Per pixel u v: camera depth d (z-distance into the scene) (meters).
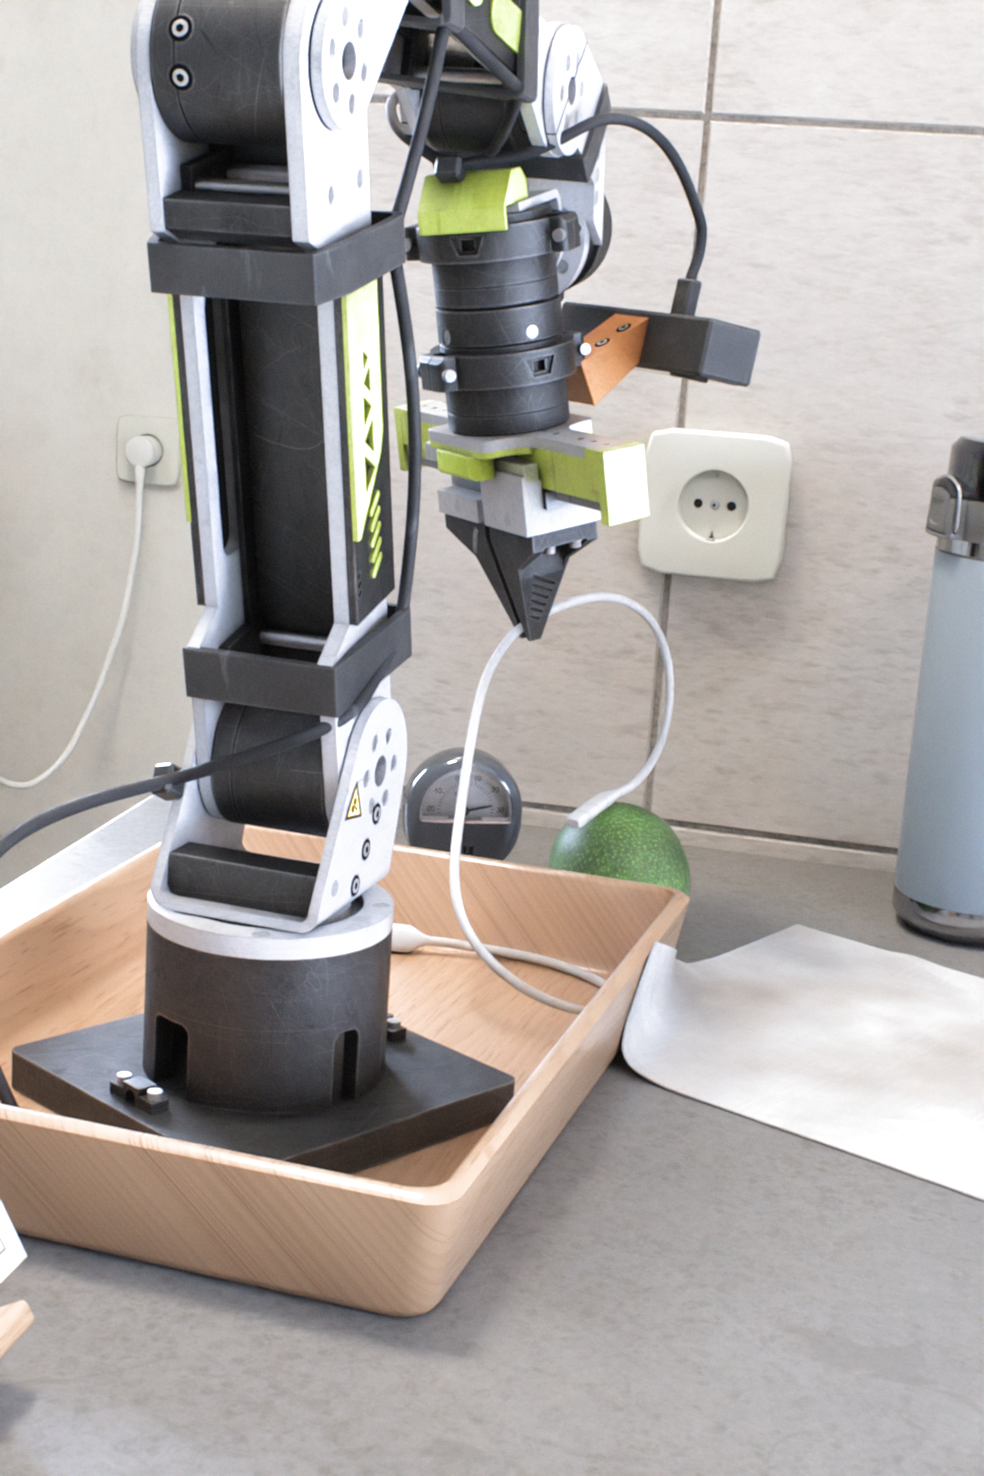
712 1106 0.872
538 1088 0.755
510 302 0.934
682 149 1.167
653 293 1.187
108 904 0.950
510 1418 0.634
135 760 2.701
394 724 0.819
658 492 1.199
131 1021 0.864
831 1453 0.627
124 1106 0.783
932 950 1.086
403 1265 0.673
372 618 0.795
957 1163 0.830
